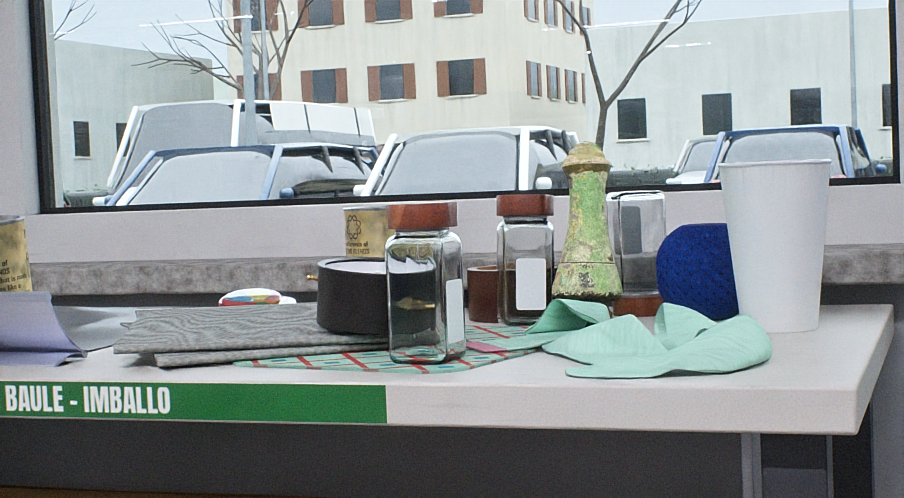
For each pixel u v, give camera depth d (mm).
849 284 1299
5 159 1737
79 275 1570
